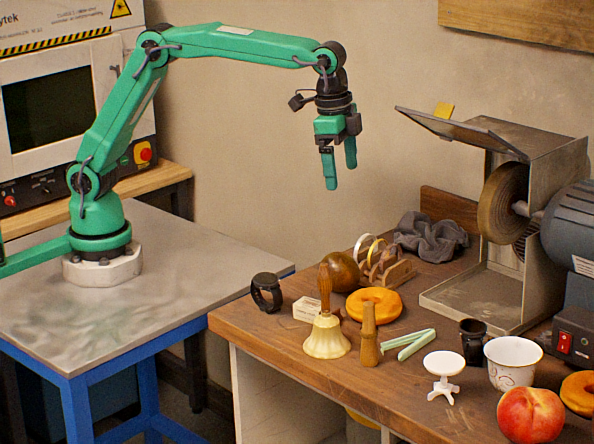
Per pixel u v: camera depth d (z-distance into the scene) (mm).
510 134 1782
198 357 3130
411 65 2203
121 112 2023
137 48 1955
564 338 1650
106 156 2072
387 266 2003
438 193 2225
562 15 1869
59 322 2039
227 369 3104
